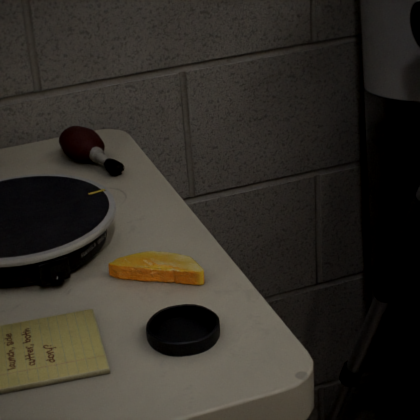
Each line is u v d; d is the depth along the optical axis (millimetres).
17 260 932
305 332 1633
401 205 1292
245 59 1390
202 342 844
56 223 994
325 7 1398
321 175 1515
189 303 922
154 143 1393
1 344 868
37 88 1302
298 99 1445
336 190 1537
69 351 852
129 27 1309
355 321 1662
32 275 957
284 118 1450
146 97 1359
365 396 1744
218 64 1379
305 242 1557
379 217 1337
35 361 841
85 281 970
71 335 874
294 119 1457
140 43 1324
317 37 1414
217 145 1430
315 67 1433
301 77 1432
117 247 1029
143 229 1062
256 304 912
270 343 854
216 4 1338
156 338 848
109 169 1187
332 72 1447
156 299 932
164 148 1402
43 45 1277
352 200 1555
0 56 1263
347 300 1636
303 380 806
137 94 1353
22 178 1101
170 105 1377
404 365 1370
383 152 1292
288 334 865
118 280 968
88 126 1347
